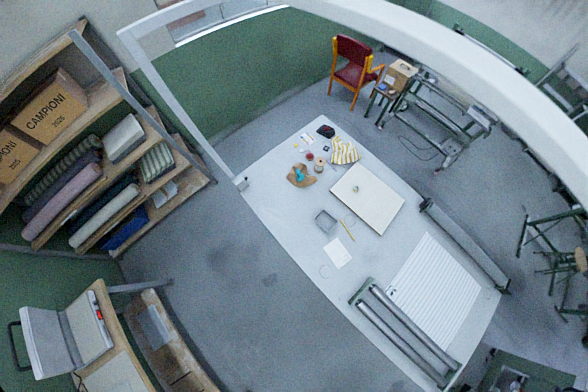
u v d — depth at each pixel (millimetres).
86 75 819
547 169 2121
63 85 582
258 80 2041
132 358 604
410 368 623
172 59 1218
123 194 1251
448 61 198
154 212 1716
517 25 1557
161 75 1242
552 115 150
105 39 779
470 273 826
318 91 2766
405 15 252
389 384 1087
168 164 1433
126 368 560
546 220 1388
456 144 1705
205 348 1253
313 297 1502
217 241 1731
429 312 752
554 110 157
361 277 861
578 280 1194
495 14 1714
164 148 1484
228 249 1698
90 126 1035
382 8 262
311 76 2681
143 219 1579
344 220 1005
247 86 1993
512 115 166
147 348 1028
